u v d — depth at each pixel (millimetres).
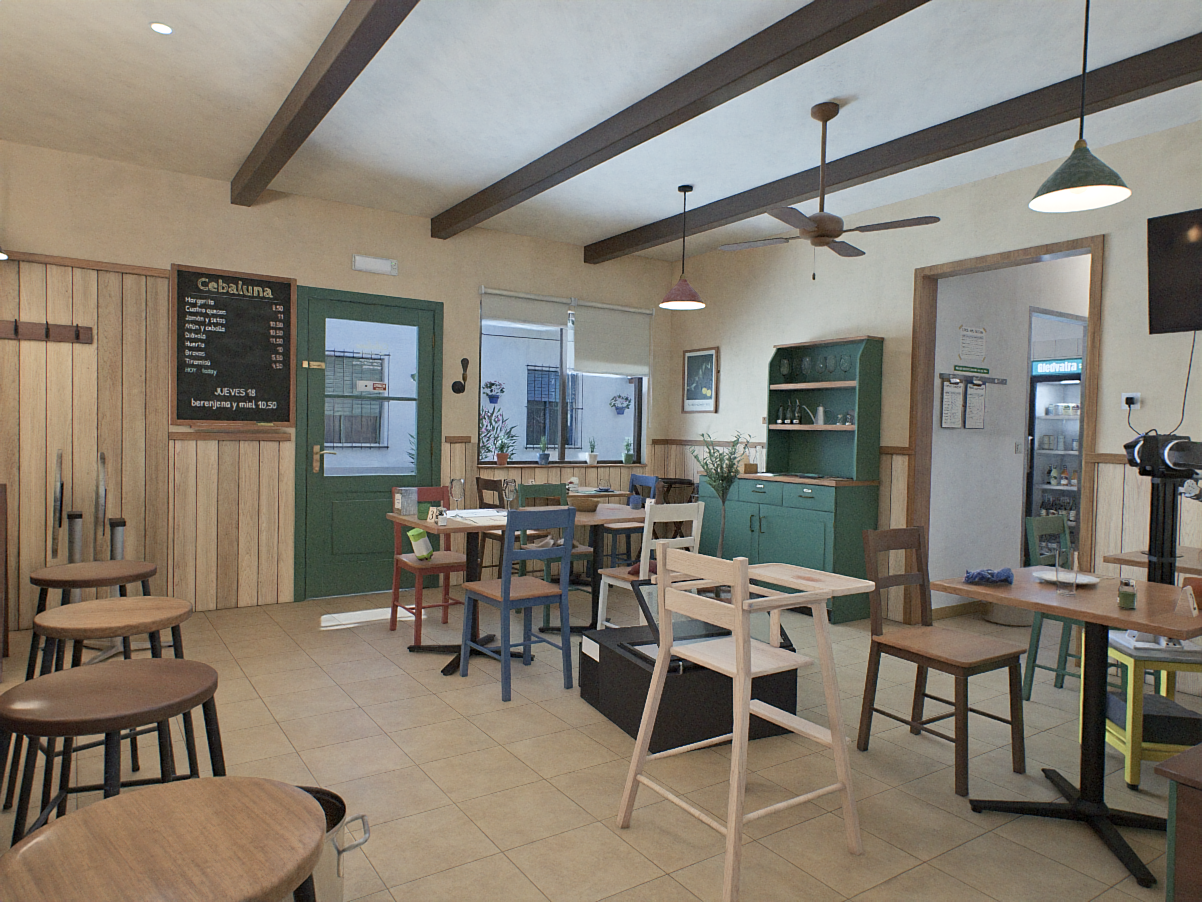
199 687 1366
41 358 4482
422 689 3584
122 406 4708
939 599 5186
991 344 5427
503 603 3468
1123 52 3110
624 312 6730
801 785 2690
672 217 5520
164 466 4840
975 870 2194
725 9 2836
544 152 4323
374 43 2858
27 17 3024
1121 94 3169
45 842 857
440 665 3949
